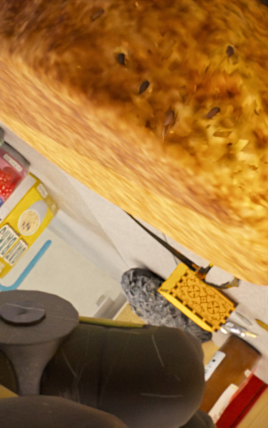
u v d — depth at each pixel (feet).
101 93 0.628
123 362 0.315
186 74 0.620
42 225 3.921
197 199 0.642
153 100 0.616
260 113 0.605
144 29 0.634
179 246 2.547
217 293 2.683
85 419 0.167
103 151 0.774
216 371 3.347
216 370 3.348
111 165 0.819
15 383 0.312
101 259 4.727
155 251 2.988
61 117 0.774
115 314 4.568
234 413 8.173
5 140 3.256
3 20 0.756
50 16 0.690
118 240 3.454
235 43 0.629
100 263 4.998
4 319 0.326
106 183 0.989
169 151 0.610
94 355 0.318
